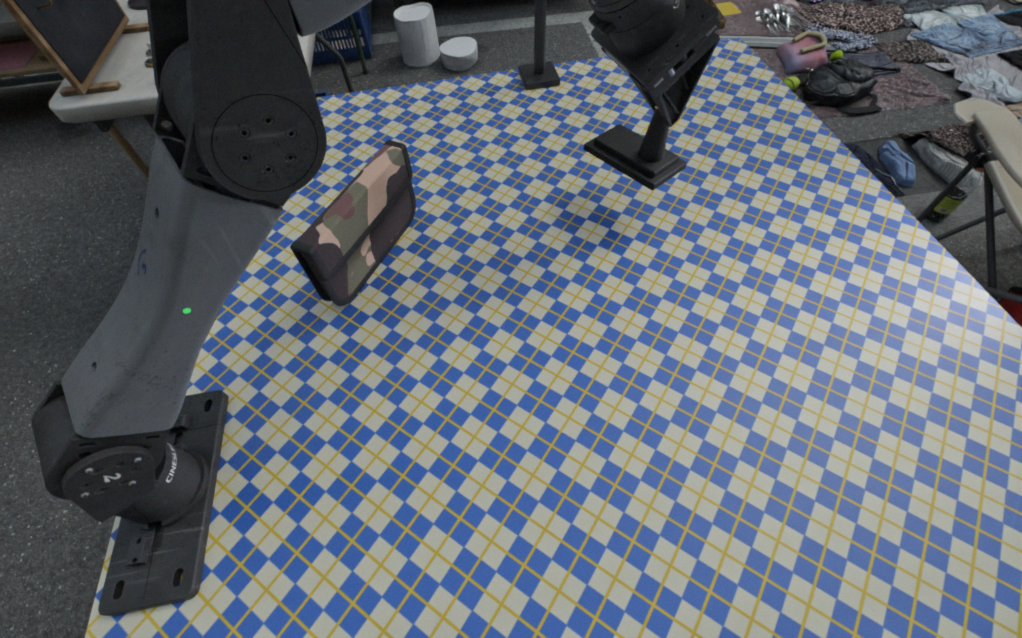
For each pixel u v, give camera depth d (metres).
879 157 1.956
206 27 0.201
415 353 0.509
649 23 0.377
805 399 0.463
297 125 0.252
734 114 0.724
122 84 1.140
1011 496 0.407
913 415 0.450
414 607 0.378
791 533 0.397
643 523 0.406
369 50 2.542
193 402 0.475
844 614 0.365
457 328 0.525
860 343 0.495
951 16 2.554
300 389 0.490
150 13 0.239
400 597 0.382
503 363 0.498
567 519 0.410
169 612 0.382
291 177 0.269
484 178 0.664
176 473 0.396
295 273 0.579
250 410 0.479
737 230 0.591
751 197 0.623
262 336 0.529
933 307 0.517
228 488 0.436
